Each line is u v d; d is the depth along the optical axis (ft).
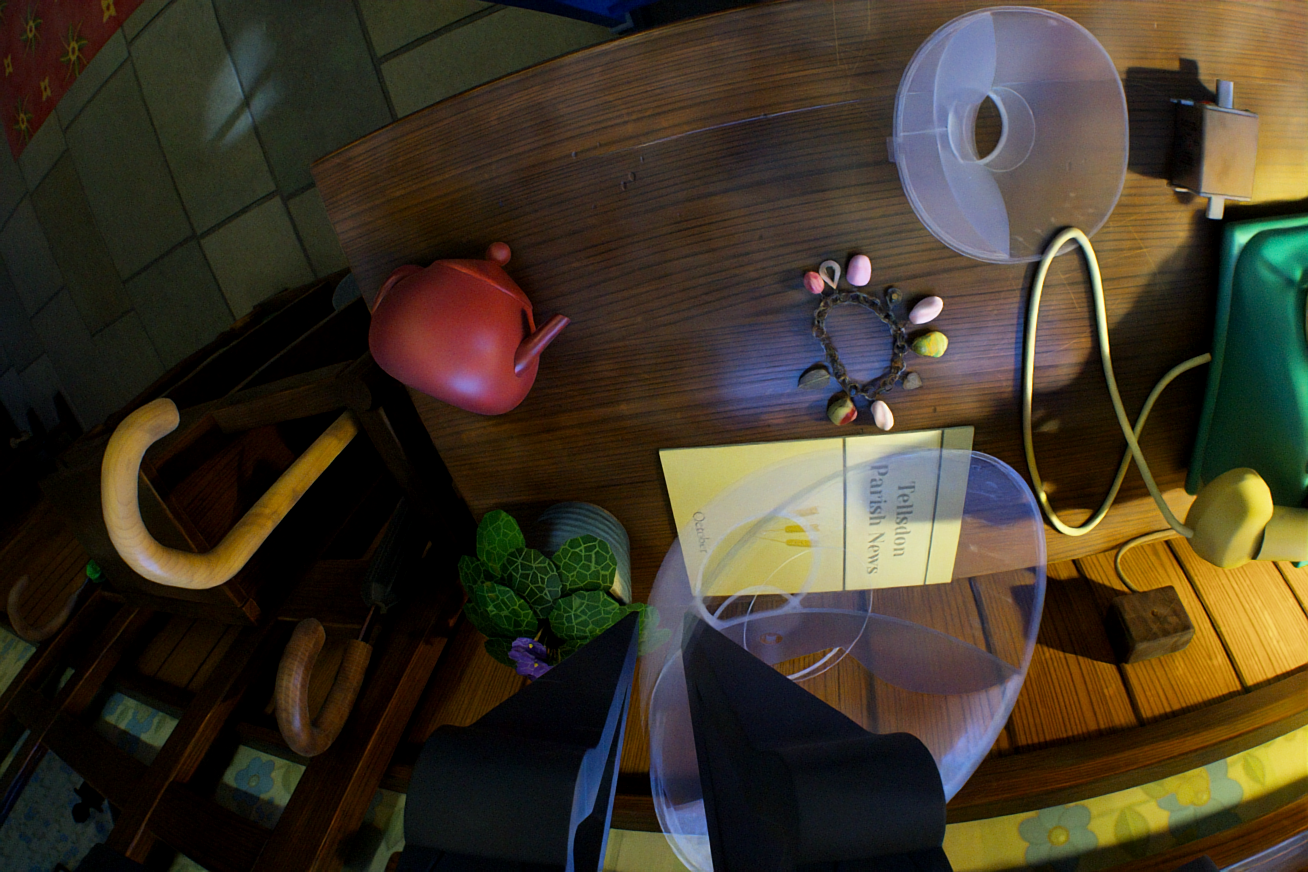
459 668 1.707
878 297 1.050
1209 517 0.779
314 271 4.067
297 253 3.987
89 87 3.322
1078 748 0.937
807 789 0.192
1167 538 1.217
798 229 1.010
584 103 0.948
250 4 2.934
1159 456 1.098
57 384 5.627
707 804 0.319
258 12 2.968
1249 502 0.719
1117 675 1.067
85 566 3.084
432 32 3.010
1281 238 0.700
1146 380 1.012
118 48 3.118
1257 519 0.702
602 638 0.372
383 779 1.337
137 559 0.826
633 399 1.264
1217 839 0.563
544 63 0.919
